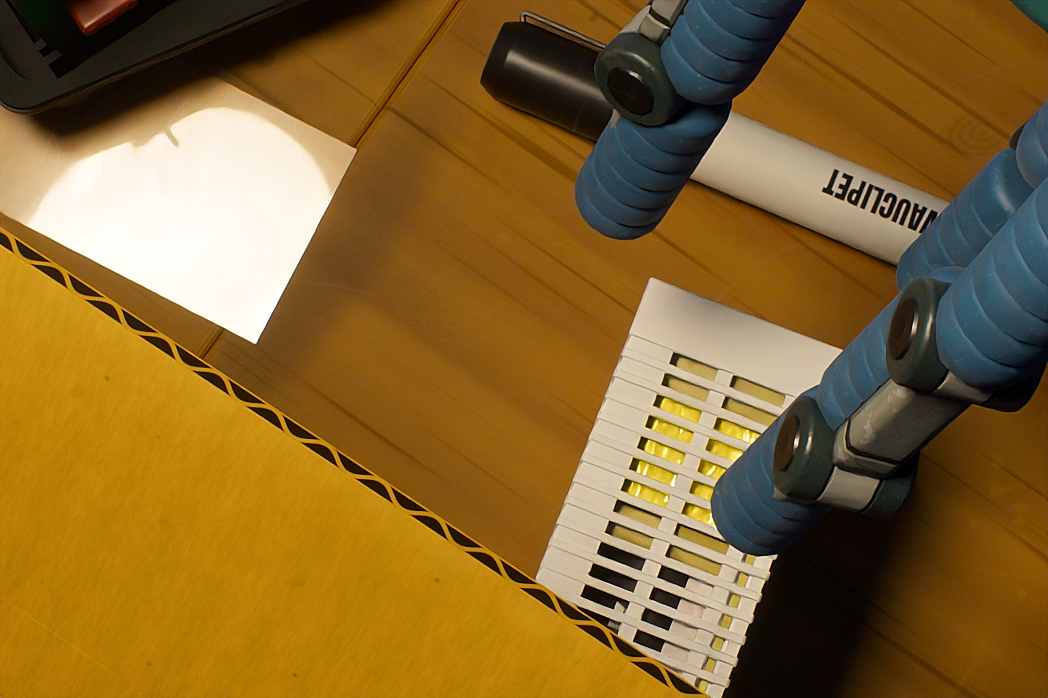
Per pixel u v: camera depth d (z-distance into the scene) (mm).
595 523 507
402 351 601
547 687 324
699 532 515
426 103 607
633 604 506
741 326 510
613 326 601
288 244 604
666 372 510
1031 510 595
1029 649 592
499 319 602
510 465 598
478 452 599
